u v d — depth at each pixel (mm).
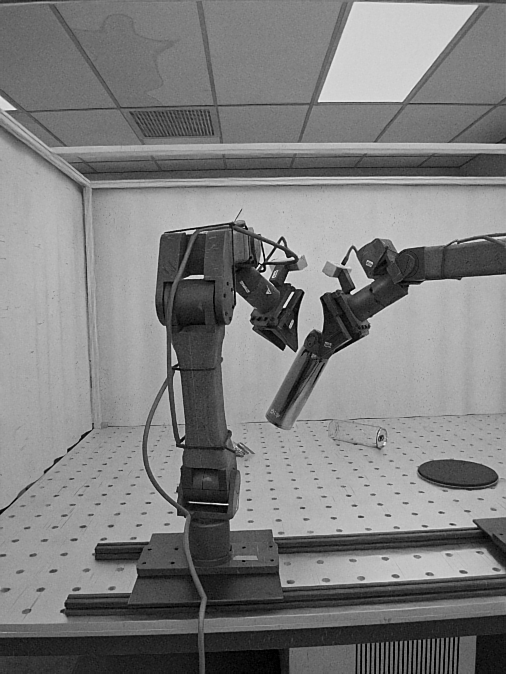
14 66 2539
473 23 2215
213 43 2388
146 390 1649
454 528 819
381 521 901
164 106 3161
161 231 1608
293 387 1040
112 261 1611
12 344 1061
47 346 1255
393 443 1385
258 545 750
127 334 1624
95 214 1602
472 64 2638
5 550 815
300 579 719
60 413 1328
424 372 1677
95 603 637
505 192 1647
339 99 3119
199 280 657
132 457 1312
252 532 815
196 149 1277
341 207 1626
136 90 2910
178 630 632
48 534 873
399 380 1673
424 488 1051
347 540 796
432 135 3842
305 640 650
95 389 1615
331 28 2270
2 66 2532
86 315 1594
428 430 1509
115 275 1613
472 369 1694
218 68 2657
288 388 1045
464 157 4471
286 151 1306
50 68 2583
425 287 1658
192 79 2785
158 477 1169
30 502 1018
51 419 1277
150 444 1430
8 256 1047
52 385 1301
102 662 1313
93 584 713
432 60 2596
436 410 1682
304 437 1470
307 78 2805
